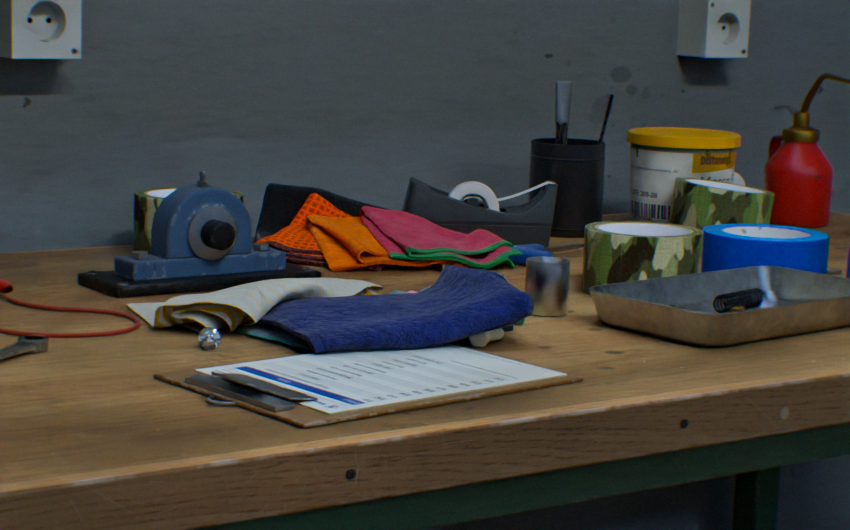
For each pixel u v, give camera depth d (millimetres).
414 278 1692
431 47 2056
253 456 1068
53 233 1834
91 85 1832
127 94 1856
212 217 1606
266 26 1934
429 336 1355
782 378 1319
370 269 1724
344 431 1130
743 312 1413
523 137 2150
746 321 1420
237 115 1931
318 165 1997
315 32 1969
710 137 1999
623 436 1228
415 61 2047
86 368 1280
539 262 1519
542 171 1978
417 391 1222
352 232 1776
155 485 1032
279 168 1970
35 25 1754
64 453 1059
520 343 1413
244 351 1352
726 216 1904
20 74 1788
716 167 2011
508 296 1385
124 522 1024
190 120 1900
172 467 1039
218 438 1102
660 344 1427
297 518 1138
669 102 2270
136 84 1859
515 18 2116
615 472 1284
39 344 1321
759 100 2357
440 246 1748
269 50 1940
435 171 2086
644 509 2355
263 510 1075
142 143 1874
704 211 1910
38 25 1756
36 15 1753
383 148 2041
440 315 1368
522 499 1240
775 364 1367
